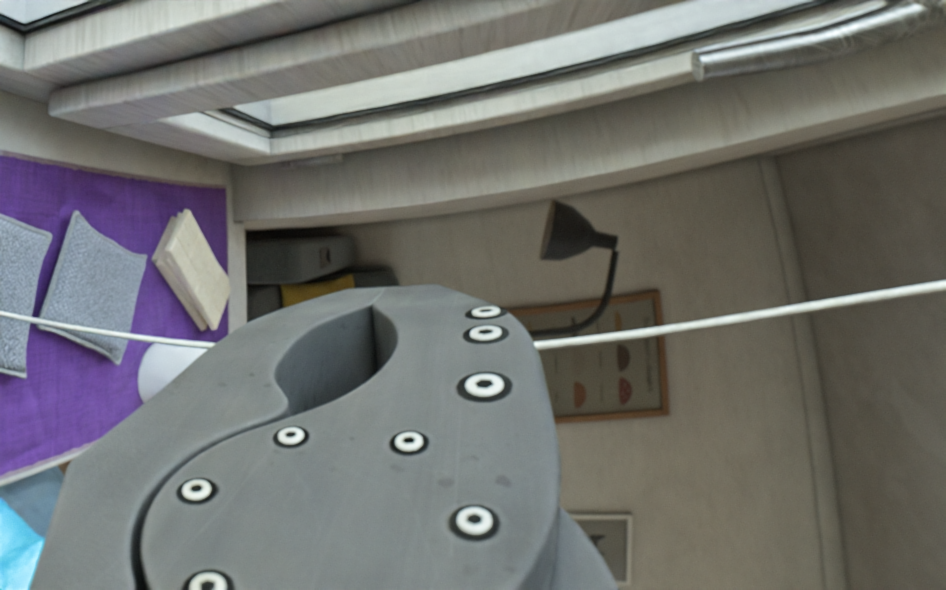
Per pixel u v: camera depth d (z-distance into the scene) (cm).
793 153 93.1
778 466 69.6
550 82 38.5
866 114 23.9
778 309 6.1
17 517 15.0
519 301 158.1
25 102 41.8
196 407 7.0
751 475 74.3
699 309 108.9
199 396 7.3
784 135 31.8
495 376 5.3
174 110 35.9
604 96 35.3
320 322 9.4
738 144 31.7
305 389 8.6
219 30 28.1
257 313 155.0
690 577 72.0
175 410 7.0
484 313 7.4
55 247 40.0
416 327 7.8
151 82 32.8
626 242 137.1
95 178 46.0
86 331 20.1
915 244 45.8
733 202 111.9
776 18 24.7
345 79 29.1
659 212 131.5
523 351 5.7
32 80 37.4
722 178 117.4
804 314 81.2
